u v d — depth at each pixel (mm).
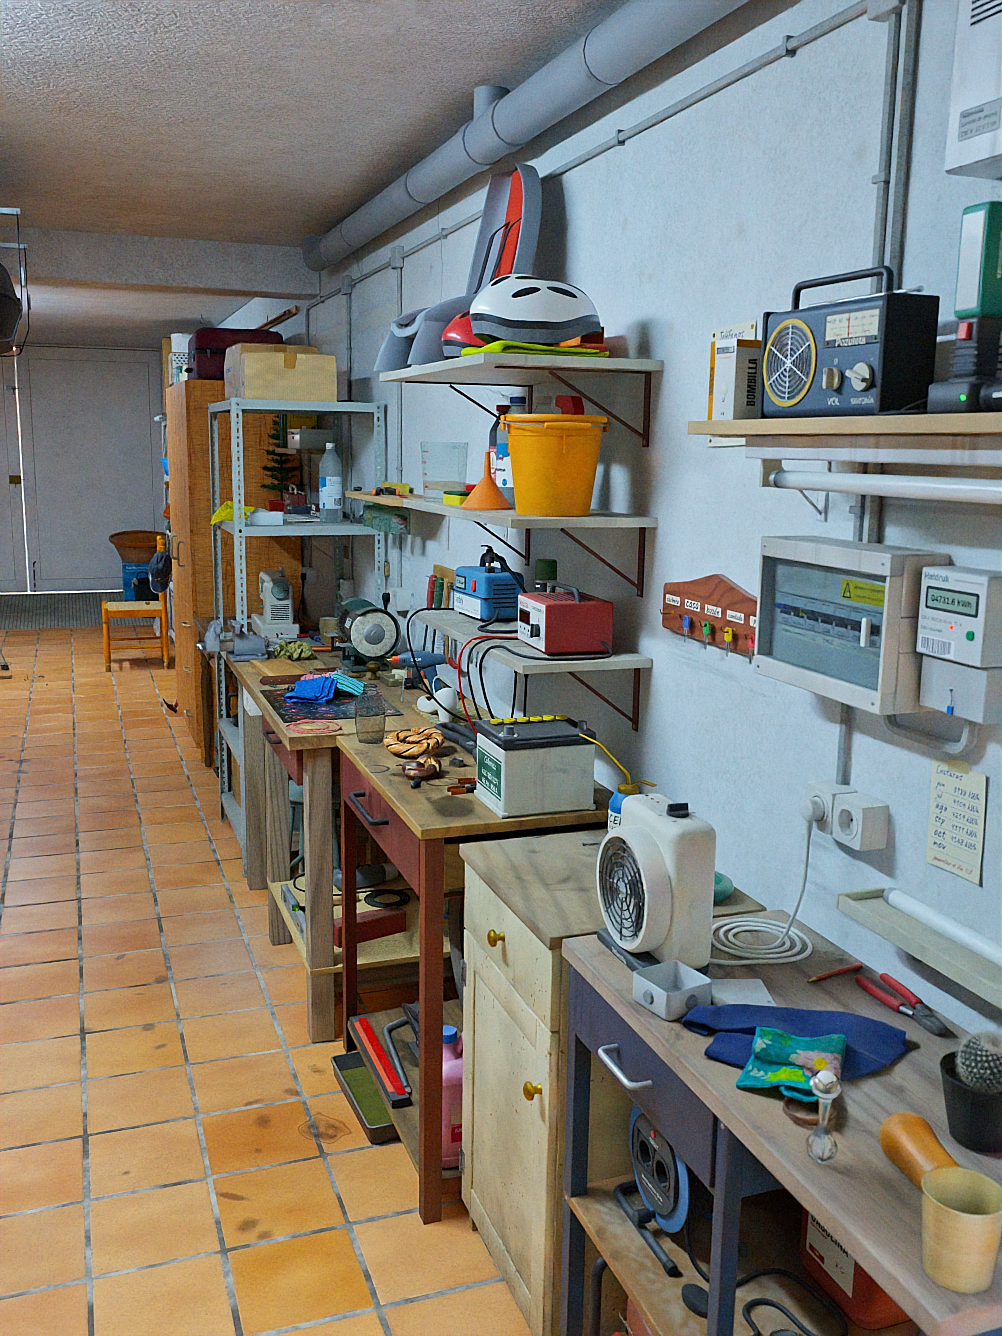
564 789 2447
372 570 4707
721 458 2153
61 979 3619
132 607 8428
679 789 2367
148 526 11573
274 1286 2318
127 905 4201
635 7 2089
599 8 2370
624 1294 2098
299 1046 3242
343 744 2991
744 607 2072
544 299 2275
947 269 1583
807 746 1942
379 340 4428
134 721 6944
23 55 2725
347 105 3087
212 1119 2884
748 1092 1437
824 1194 1242
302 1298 2286
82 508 11337
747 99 2016
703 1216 1858
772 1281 1742
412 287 3980
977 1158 1310
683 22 1992
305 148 3545
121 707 7303
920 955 1572
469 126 2964
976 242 1264
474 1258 2406
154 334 9852
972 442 1276
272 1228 2489
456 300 2650
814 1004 1667
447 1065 2523
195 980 3625
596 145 2583
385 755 2885
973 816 1583
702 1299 1680
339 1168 2698
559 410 2607
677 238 2267
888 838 1757
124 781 5724
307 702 3426
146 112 3186
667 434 2342
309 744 3078
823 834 1912
